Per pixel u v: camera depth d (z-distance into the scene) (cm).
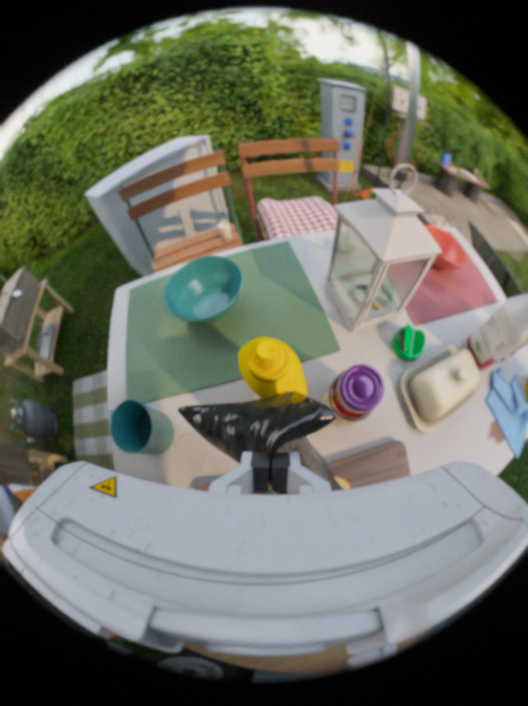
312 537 5.2
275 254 49.8
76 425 108.1
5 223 109.3
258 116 155.2
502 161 115.5
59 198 150.4
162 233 129.5
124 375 41.5
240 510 6.6
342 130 119.3
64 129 74.2
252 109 145.7
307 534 5.4
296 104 136.0
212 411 17.5
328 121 115.7
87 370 123.9
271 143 66.9
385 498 6.3
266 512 6.5
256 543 5.1
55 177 125.3
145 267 135.7
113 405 39.0
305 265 48.0
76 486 6.0
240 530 5.7
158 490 7.2
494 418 28.3
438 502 5.1
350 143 130.9
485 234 149.6
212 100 118.9
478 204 182.8
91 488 6.2
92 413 111.0
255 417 14.7
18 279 83.8
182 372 40.3
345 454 32.0
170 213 123.8
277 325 42.2
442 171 160.4
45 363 107.4
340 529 5.3
